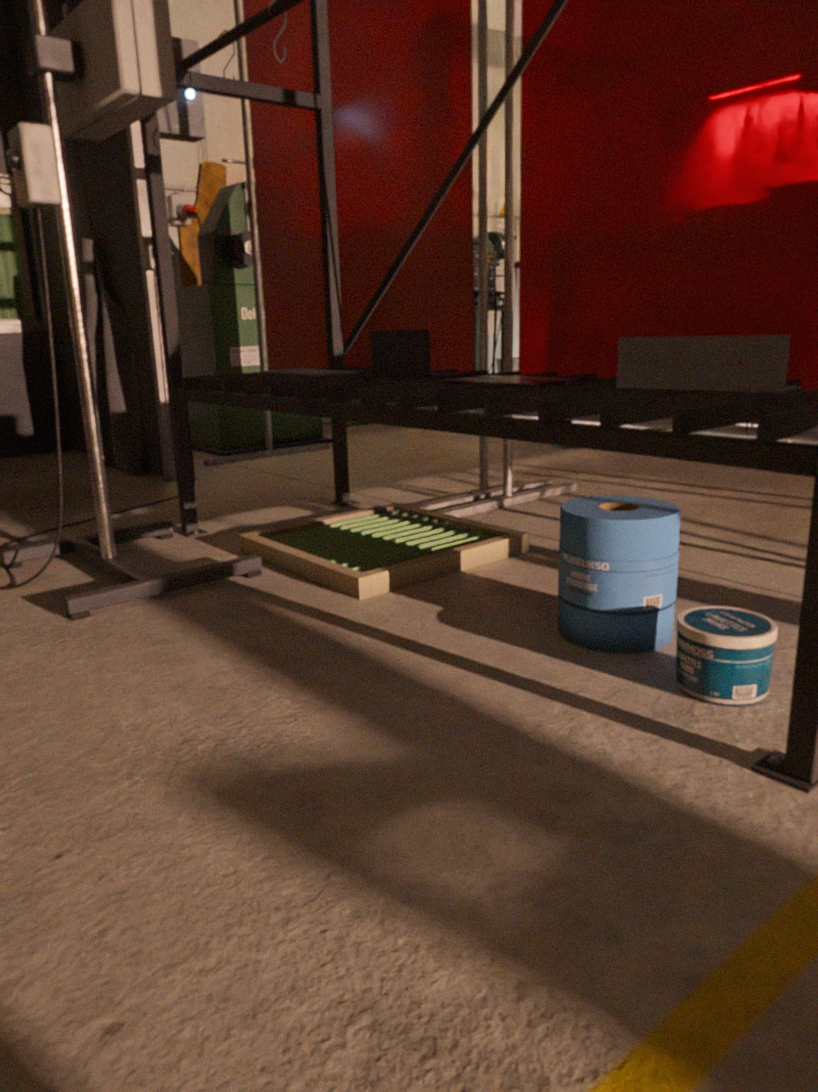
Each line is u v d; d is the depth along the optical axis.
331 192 2.255
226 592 1.676
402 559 1.770
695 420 0.987
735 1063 0.586
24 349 3.610
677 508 1.319
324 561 1.718
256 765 1.006
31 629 1.497
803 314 1.649
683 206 1.805
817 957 0.680
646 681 1.207
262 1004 0.649
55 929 0.738
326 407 1.542
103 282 3.072
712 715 1.098
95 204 3.021
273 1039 0.617
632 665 1.264
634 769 0.972
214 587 1.711
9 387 3.600
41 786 0.973
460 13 2.195
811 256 1.616
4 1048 0.616
